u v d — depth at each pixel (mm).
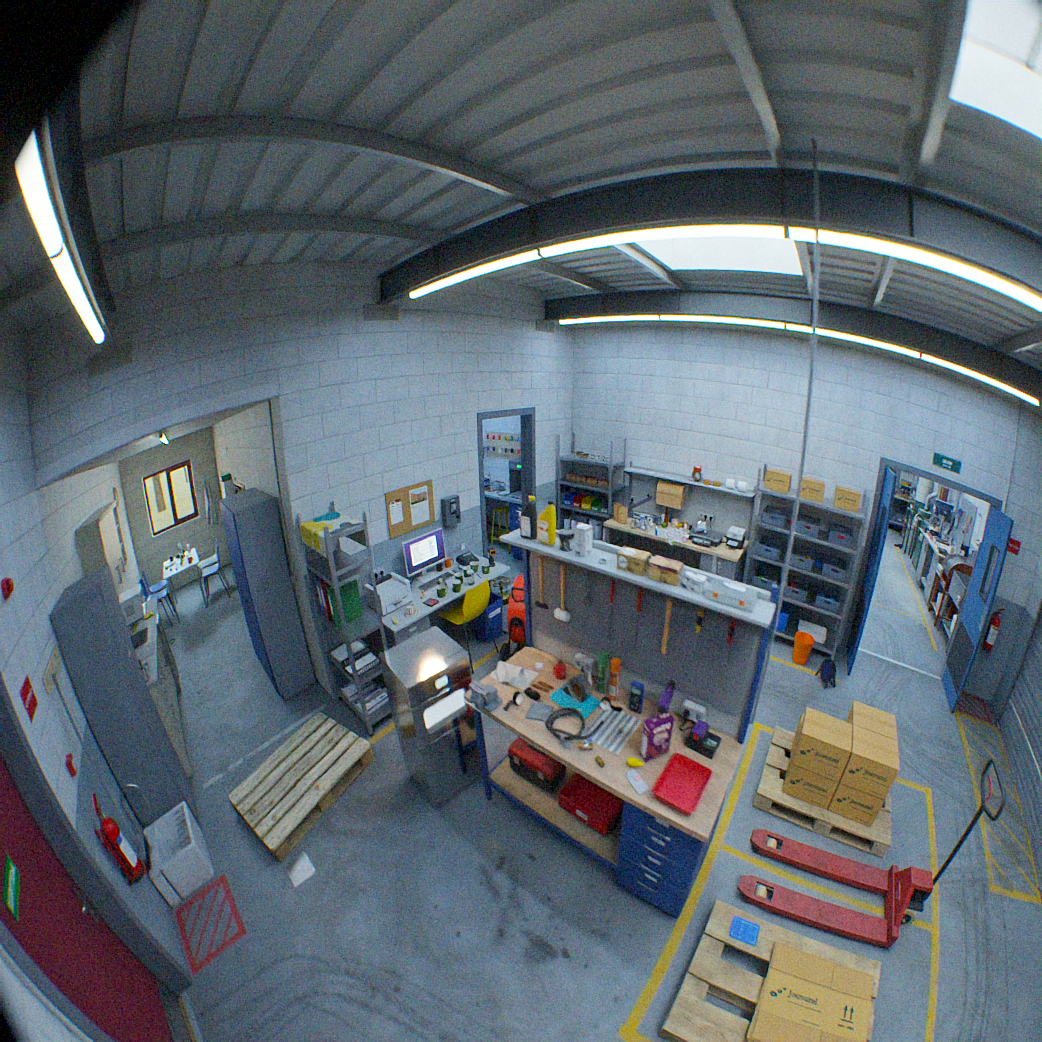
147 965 896
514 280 4322
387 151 1194
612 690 2519
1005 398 2657
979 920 1597
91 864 721
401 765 3131
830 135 994
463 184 1821
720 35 650
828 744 2479
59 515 1251
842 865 2256
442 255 2556
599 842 2426
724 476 5120
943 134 602
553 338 5349
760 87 768
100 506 2561
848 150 1034
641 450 5690
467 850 2554
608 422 5843
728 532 4871
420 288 2752
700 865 2283
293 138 808
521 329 4792
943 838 2285
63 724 895
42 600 877
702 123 1194
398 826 2639
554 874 2455
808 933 1975
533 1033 1604
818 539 4205
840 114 831
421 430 3971
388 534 3931
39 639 779
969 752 2983
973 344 2373
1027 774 2285
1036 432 2481
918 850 2270
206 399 2034
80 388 1025
